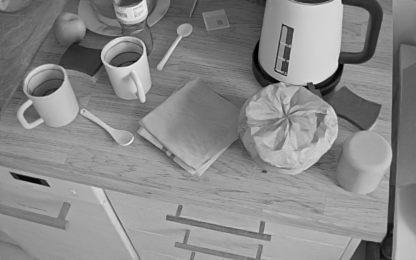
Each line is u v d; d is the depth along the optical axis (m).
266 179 0.808
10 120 0.909
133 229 1.125
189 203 0.819
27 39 1.037
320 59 0.831
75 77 0.961
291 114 0.756
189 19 1.036
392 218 1.709
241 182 0.808
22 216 1.026
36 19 1.075
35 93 0.879
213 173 0.820
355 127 0.839
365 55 0.840
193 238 1.075
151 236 1.134
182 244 1.015
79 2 1.060
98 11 1.000
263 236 0.865
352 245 0.905
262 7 1.046
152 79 0.946
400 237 0.899
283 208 0.777
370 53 0.832
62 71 0.852
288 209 0.775
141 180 0.820
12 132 0.893
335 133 0.740
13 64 0.990
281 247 0.996
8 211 1.033
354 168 0.730
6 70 0.990
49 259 1.553
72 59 0.951
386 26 0.996
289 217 0.772
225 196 0.795
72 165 0.844
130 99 0.915
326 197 0.783
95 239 1.222
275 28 0.809
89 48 0.966
